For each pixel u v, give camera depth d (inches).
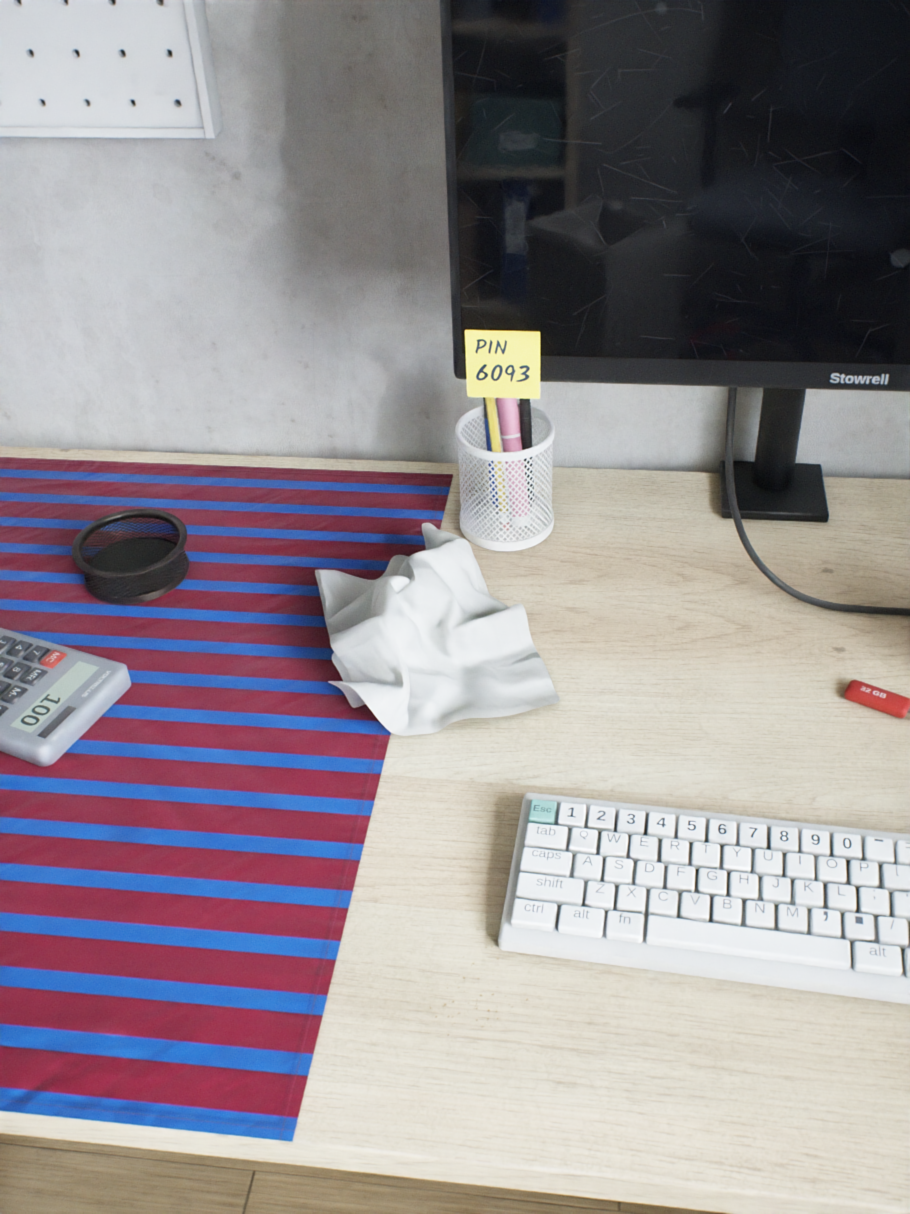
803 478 44.96
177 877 32.74
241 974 30.39
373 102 40.75
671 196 31.19
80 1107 27.92
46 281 46.33
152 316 46.65
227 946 31.02
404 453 48.90
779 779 34.54
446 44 29.88
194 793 34.98
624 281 32.59
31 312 47.22
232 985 30.16
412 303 44.94
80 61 40.16
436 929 31.21
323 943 30.97
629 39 29.26
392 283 44.56
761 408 43.23
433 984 30.00
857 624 39.36
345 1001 29.75
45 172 43.72
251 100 41.24
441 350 45.94
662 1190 26.32
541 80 30.03
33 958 31.00
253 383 47.85
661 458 47.53
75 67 40.30
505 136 30.89
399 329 45.64
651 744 35.76
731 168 30.61
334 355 46.65
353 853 33.10
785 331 32.79
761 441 43.64
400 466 47.39
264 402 48.31
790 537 42.97
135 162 43.06
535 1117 27.34
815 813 33.56
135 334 47.21
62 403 49.57
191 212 43.91
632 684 37.69
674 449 47.22
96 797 35.02
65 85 40.70
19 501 46.55
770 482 44.26
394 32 39.34
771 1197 25.91
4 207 44.74
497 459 40.75
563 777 34.93
